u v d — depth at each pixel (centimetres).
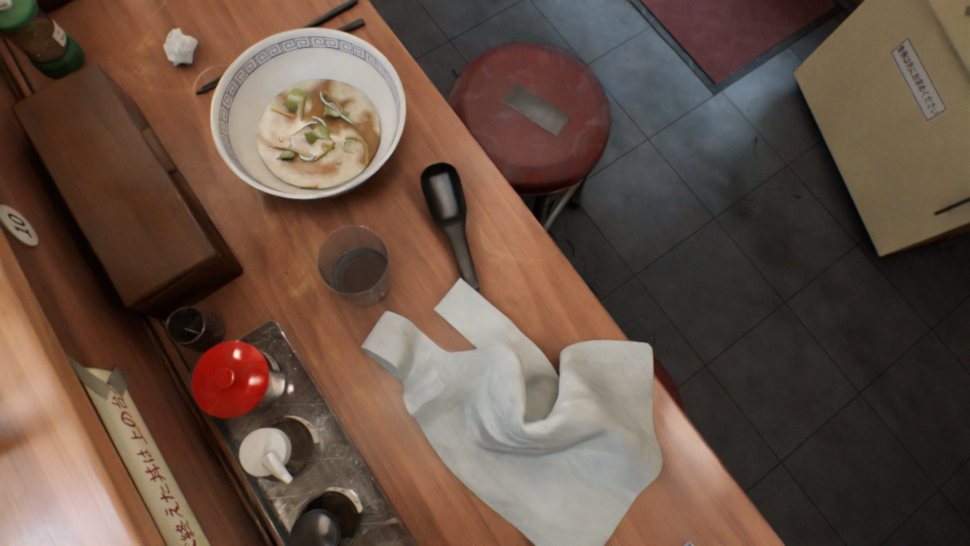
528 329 62.0
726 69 168.8
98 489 34.6
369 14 71.9
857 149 148.2
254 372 52.2
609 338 62.2
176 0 71.0
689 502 58.0
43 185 57.2
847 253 155.6
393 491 56.8
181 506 43.4
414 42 166.5
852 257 155.3
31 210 51.3
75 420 35.7
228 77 58.8
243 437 57.0
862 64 140.2
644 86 166.5
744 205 157.8
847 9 178.5
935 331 150.8
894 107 134.4
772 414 142.5
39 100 57.4
